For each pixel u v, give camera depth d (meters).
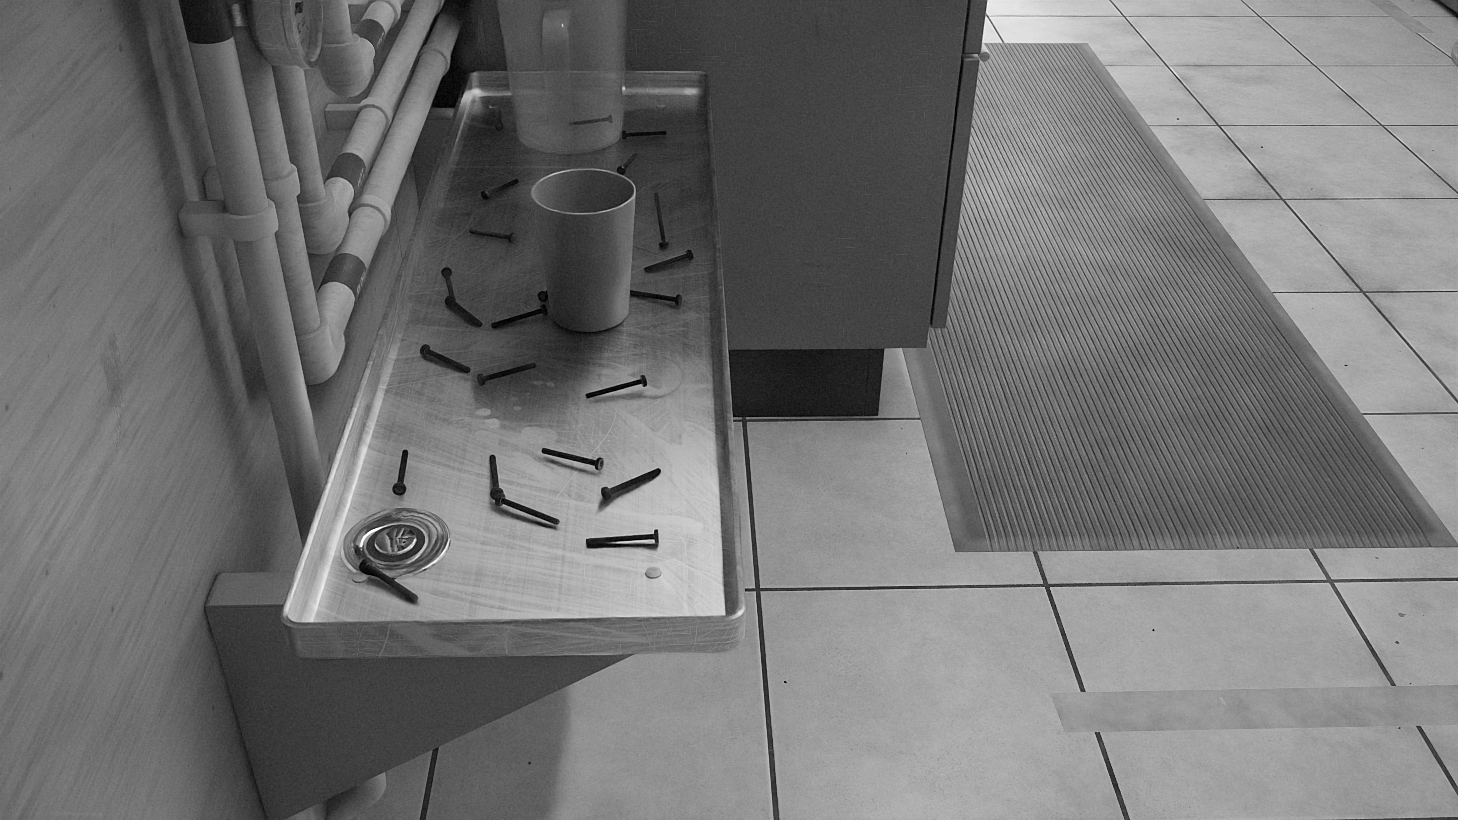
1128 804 1.134
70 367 0.573
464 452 0.838
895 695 1.233
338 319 0.852
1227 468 1.522
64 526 0.566
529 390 0.896
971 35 1.335
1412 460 1.546
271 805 0.829
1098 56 2.650
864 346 1.542
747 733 1.193
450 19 1.321
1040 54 2.647
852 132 1.388
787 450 1.547
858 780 1.151
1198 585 1.364
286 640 0.692
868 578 1.366
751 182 1.417
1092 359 1.713
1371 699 1.236
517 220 1.104
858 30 1.325
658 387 0.902
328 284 0.877
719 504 0.798
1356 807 1.134
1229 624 1.317
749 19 1.315
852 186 1.424
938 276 1.496
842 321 1.521
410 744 0.801
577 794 1.135
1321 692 1.243
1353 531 1.432
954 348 1.728
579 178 0.956
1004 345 1.736
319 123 0.979
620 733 1.191
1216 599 1.347
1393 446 1.569
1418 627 1.317
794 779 1.151
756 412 1.596
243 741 0.795
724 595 0.733
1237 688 1.246
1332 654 1.284
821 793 1.139
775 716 1.210
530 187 1.157
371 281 1.141
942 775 1.157
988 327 1.773
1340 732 1.203
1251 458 1.538
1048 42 2.714
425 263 1.041
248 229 0.698
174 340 0.692
